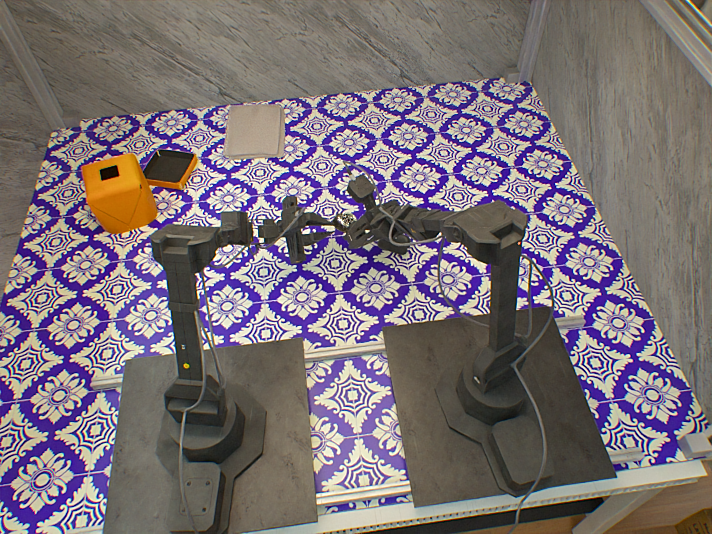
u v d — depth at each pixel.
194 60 1.645
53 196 1.550
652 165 1.217
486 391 1.059
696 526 1.681
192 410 0.993
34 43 1.543
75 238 1.458
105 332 1.287
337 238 1.441
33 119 1.608
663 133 1.166
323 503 1.036
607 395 1.172
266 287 1.353
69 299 1.343
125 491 1.049
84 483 1.085
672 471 1.080
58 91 1.665
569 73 1.545
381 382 1.199
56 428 1.152
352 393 1.186
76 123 1.715
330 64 1.715
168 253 0.876
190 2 1.512
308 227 1.465
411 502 1.056
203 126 1.717
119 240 1.451
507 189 1.533
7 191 1.428
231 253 1.418
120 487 1.054
